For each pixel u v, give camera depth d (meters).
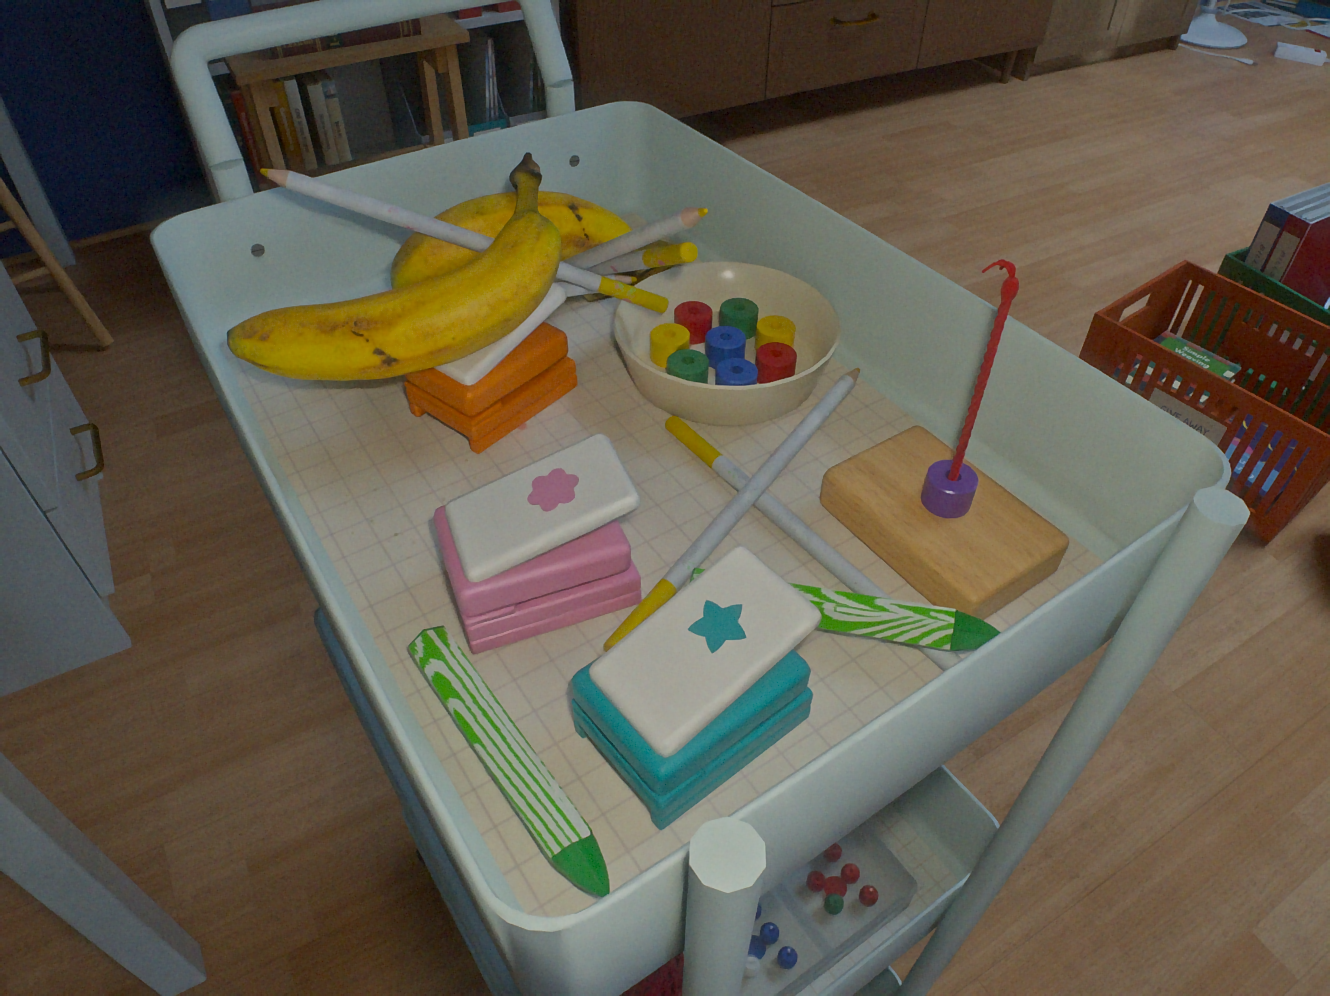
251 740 1.104
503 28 2.095
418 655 0.327
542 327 0.437
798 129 2.476
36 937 0.923
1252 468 1.323
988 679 0.277
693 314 0.475
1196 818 1.040
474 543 0.326
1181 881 0.985
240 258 0.479
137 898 0.798
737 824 0.205
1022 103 2.659
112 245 1.996
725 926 0.209
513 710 0.326
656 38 2.024
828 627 0.338
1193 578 0.294
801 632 0.286
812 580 0.372
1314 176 2.350
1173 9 2.927
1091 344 1.457
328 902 0.963
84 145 1.883
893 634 0.332
